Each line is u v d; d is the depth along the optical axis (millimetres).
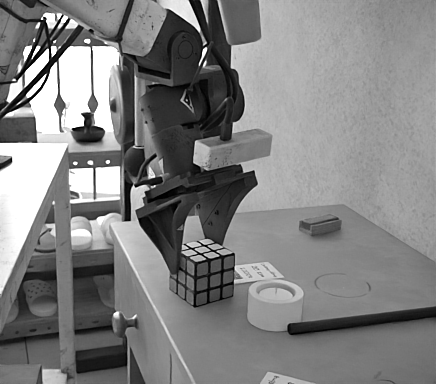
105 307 2215
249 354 670
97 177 3920
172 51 712
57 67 2242
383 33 999
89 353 1997
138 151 1487
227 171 748
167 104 747
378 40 1013
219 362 654
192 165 744
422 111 923
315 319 745
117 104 1613
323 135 1200
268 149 721
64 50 752
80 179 3718
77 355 1984
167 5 2132
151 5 692
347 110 1114
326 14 1160
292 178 1335
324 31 1170
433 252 921
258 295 721
